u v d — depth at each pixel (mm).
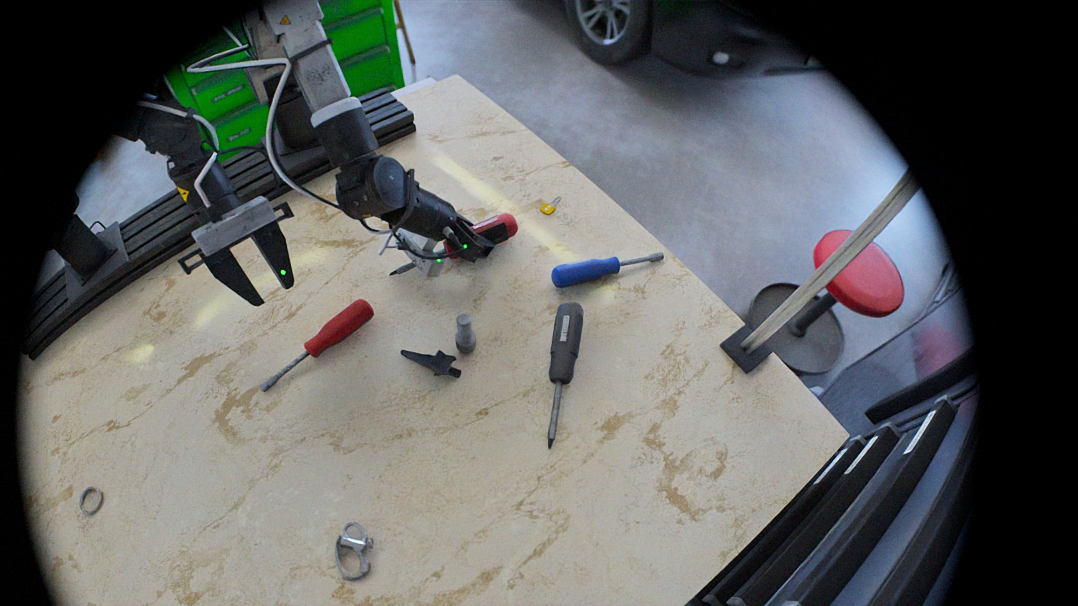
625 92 2180
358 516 526
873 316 1173
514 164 746
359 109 417
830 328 1569
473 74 2207
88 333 614
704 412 584
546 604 495
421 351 608
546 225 695
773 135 2109
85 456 543
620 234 692
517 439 565
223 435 559
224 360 599
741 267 1755
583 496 540
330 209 702
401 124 743
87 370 591
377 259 664
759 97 2247
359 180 439
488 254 652
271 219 450
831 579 408
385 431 566
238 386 585
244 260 663
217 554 505
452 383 592
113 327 618
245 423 566
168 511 521
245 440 557
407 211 482
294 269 656
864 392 960
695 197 1894
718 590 580
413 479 544
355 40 1344
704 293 654
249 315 626
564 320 583
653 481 549
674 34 1771
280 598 490
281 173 433
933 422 474
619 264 639
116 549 500
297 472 544
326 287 645
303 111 639
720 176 1956
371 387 587
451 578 503
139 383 584
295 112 630
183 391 581
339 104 399
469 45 2328
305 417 570
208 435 559
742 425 578
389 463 551
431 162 745
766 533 674
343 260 663
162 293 640
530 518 530
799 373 1491
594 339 621
